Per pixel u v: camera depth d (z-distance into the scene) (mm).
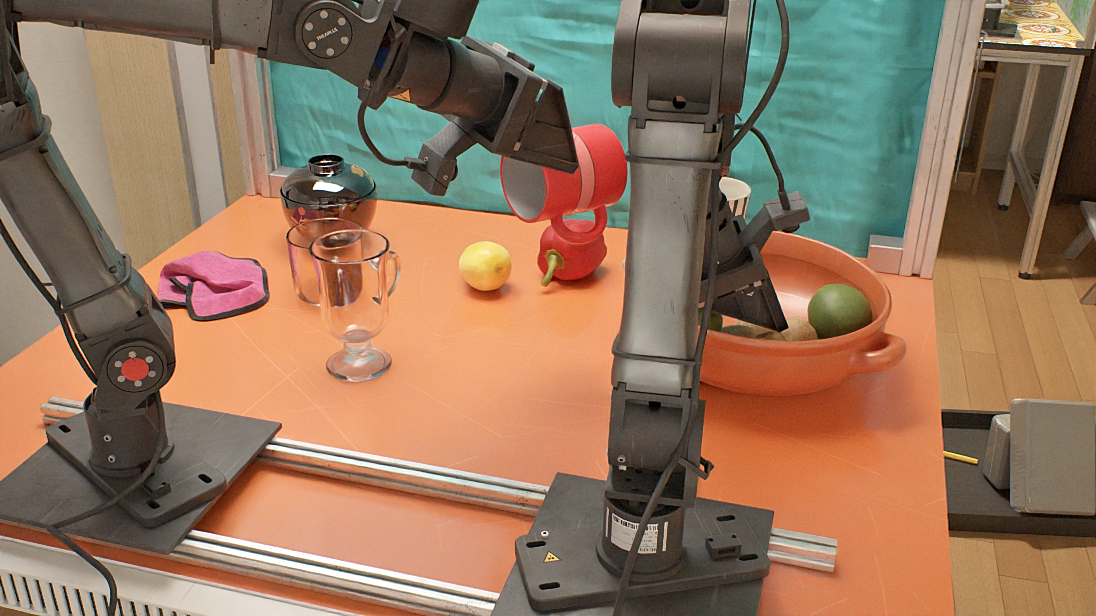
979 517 2230
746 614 796
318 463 976
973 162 3938
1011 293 3213
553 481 936
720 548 833
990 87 3770
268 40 805
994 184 3997
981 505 2313
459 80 877
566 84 1415
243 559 856
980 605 2057
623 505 811
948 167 1283
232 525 921
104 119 1713
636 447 783
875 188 1361
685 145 723
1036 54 3002
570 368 1154
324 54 814
